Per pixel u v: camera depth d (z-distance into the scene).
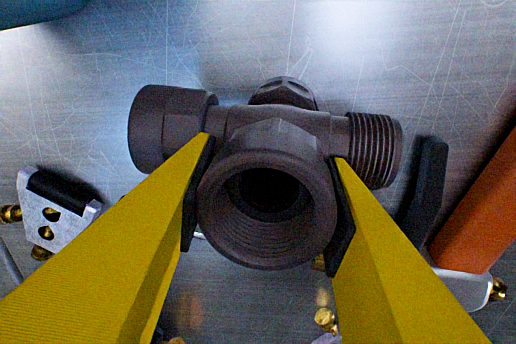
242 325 0.223
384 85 0.138
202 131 0.103
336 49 0.134
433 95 0.137
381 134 0.097
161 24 0.140
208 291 0.212
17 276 0.234
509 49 0.126
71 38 0.148
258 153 0.064
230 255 0.077
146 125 0.100
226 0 0.132
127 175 0.179
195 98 0.104
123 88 0.156
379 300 0.053
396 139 0.097
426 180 0.139
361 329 0.058
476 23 0.123
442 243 0.156
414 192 0.159
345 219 0.071
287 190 0.095
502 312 0.185
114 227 0.054
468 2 0.121
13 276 0.233
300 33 0.134
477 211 0.141
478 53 0.128
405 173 0.155
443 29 0.126
